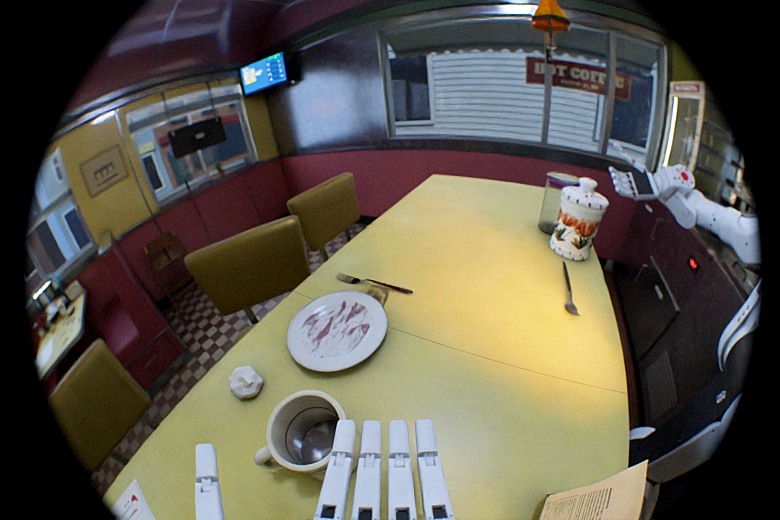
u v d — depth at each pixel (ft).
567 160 4.979
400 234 2.272
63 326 2.407
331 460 0.425
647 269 3.536
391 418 0.963
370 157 7.762
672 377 2.070
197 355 4.905
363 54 5.581
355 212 4.209
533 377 1.020
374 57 5.536
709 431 0.419
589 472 0.603
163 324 4.085
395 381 1.110
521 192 2.985
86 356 1.019
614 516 0.214
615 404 0.792
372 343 1.232
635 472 0.256
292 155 9.228
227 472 0.736
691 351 1.801
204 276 2.260
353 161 8.159
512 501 0.611
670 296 2.610
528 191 3.011
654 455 0.801
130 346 3.377
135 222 5.073
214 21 3.860
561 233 1.693
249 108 7.533
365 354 1.178
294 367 1.210
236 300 2.558
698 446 0.469
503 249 1.916
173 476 0.652
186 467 0.710
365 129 7.187
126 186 4.500
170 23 2.730
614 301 4.946
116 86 2.882
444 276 1.711
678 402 1.727
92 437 0.855
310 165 9.161
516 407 0.920
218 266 2.295
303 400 0.787
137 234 5.217
